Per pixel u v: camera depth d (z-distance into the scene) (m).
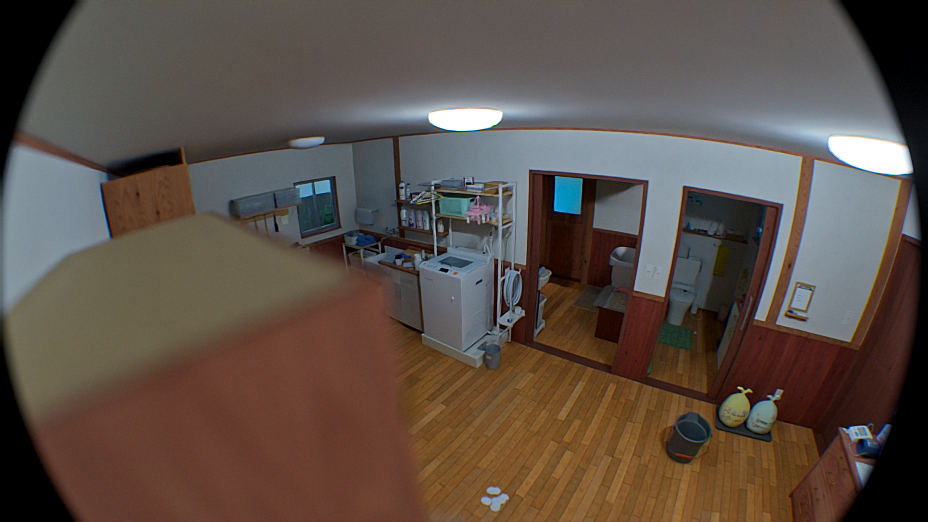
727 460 1.761
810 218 1.535
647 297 2.620
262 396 0.209
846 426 1.272
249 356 0.198
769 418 1.781
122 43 0.196
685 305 3.579
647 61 0.487
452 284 3.194
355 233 4.667
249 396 0.200
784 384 1.869
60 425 0.085
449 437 2.443
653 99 0.868
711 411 2.297
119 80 0.282
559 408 2.683
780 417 1.910
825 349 1.573
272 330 0.211
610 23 0.344
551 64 0.607
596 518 1.622
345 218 4.850
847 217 1.310
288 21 0.305
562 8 0.319
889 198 1.023
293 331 0.225
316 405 0.252
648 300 2.629
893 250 1.056
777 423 1.903
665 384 2.775
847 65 0.200
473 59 0.590
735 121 0.952
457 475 2.082
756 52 0.295
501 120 2.160
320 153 4.251
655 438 2.177
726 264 3.575
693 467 1.809
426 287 3.452
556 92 0.953
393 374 0.328
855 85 0.238
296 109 1.009
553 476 2.010
